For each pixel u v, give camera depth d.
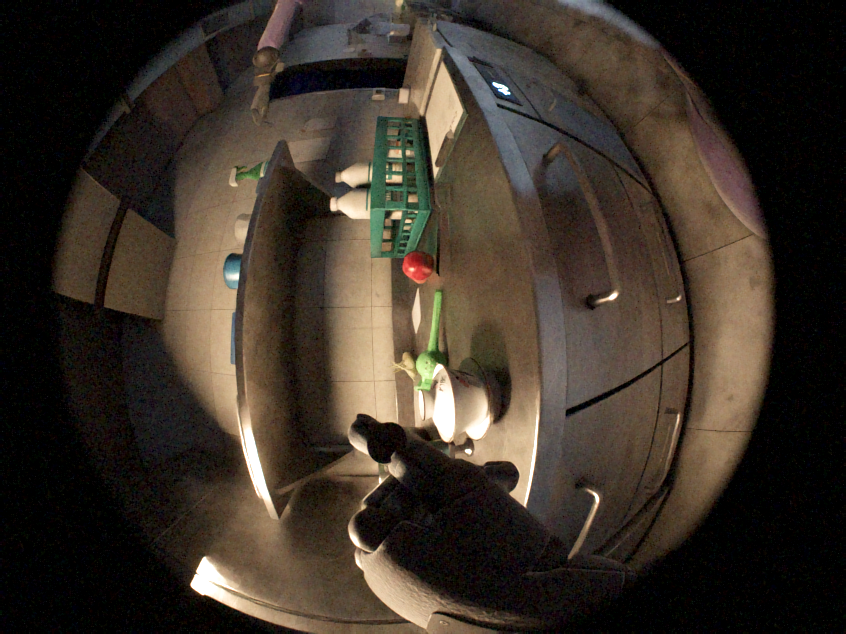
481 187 0.275
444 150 0.367
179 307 0.759
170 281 0.763
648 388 0.222
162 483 0.254
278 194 0.628
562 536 0.159
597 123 0.385
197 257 0.817
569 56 0.455
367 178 0.568
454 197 0.381
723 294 0.194
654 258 0.280
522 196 0.208
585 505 0.173
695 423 0.234
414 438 0.078
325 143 1.028
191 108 0.743
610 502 0.179
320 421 0.817
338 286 0.921
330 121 1.065
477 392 0.235
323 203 0.873
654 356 0.235
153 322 0.700
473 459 0.300
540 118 0.293
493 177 0.240
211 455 0.634
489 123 0.227
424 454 0.066
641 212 0.301
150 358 0.661
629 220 0.275
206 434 0.683
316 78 2.912
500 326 0.252
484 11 0.764
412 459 0.065
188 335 0.752
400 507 0.054
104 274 0.271
